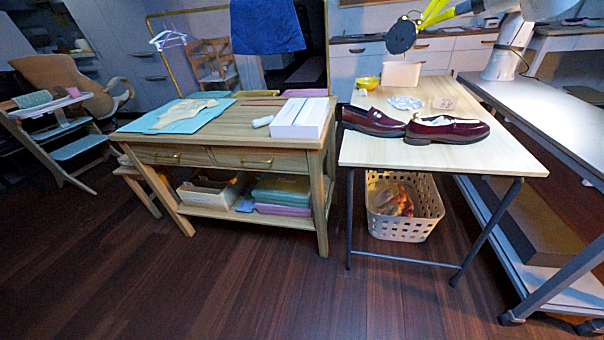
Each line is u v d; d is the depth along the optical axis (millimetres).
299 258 1233
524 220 932
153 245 1396
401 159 697
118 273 1261
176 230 1479
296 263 1210
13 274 1319
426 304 994
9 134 1916
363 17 2432
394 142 781
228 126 927
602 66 2254
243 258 1265
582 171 617
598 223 1237
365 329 940
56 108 1514
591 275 830
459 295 1011
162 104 3007
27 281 1273
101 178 2076
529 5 521
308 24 6072
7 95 1840
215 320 1021
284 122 789
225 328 991
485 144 721
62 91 1780
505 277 1055
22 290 1230
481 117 871
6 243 1525
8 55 2359
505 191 1071
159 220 1568
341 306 1019
